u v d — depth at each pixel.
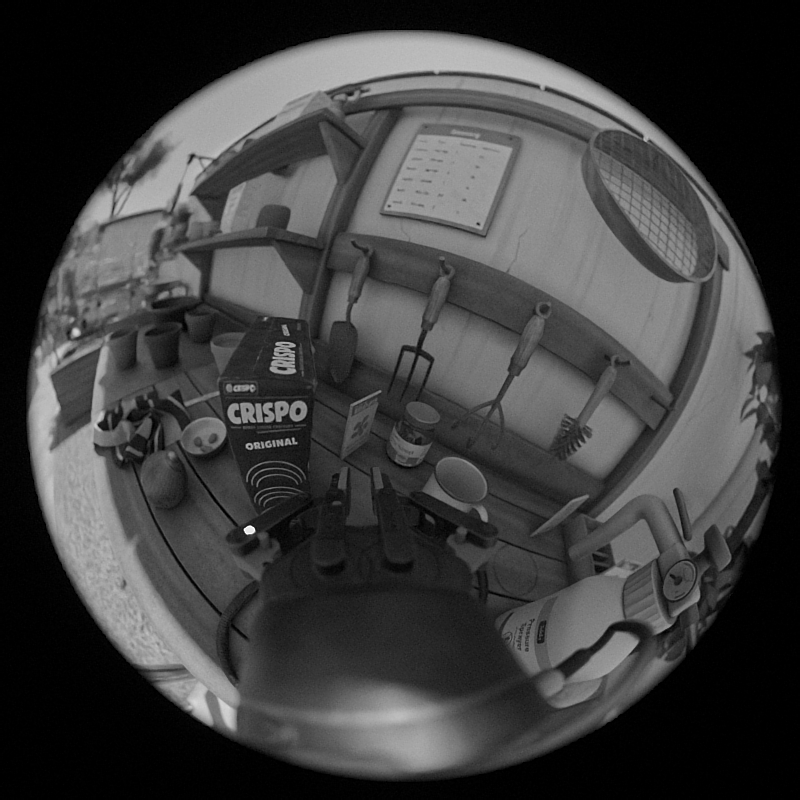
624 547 0.382
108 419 0.118
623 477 0.300
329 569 0.057
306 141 0.184
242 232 0.245
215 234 0.313
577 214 0.204
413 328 0.427
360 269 0.341
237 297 0.603
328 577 0.057
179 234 0.520
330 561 0.058
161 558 0.090
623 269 0.207
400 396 0.436
